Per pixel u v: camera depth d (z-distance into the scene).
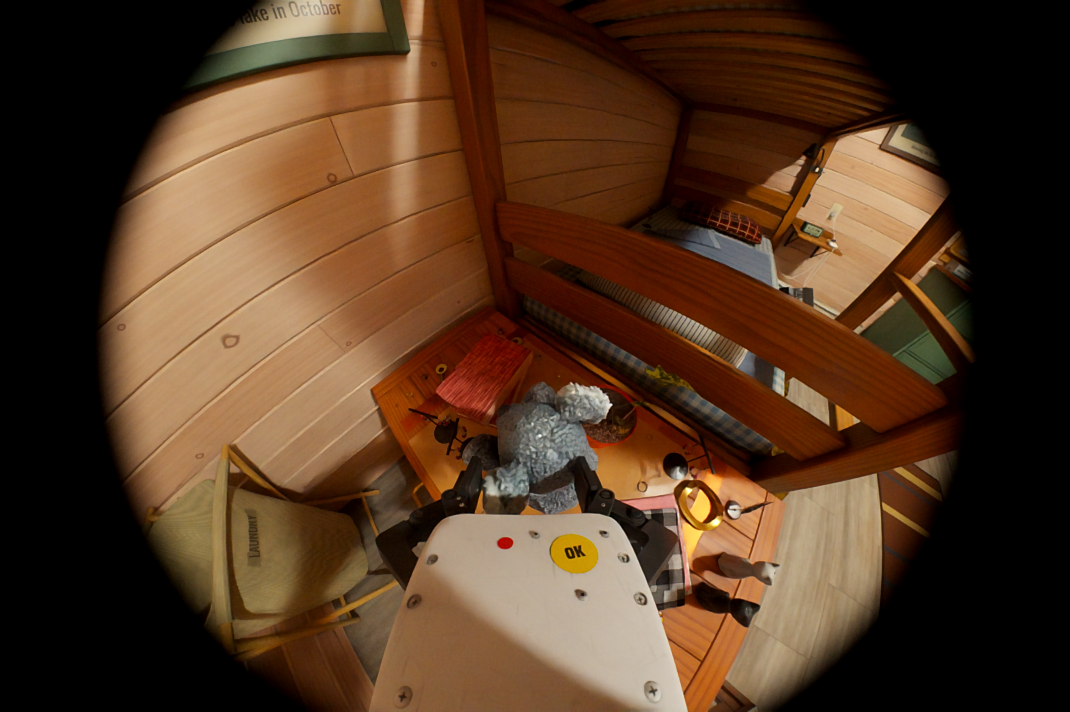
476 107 0.336
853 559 0.363
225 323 0.246
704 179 1.343
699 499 0.334
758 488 0.323
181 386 0.201
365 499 0.727
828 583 0.351
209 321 0.222
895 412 0.138
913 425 0.117
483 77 0.303
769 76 0.410
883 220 0.631
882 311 0.834
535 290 0.624
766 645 0.299
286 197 0.250
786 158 0.898
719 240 1.104
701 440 0.309
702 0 0.185
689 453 0.337
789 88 0.432
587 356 0.774
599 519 0.093
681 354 0.397
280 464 0.426
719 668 0.145
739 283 0.250
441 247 0.556
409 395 0.525
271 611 0.177
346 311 0.441
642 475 0.380
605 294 0.697
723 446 0.526
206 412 0.249
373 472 0.755
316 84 0.186
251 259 0.248
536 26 0.309
